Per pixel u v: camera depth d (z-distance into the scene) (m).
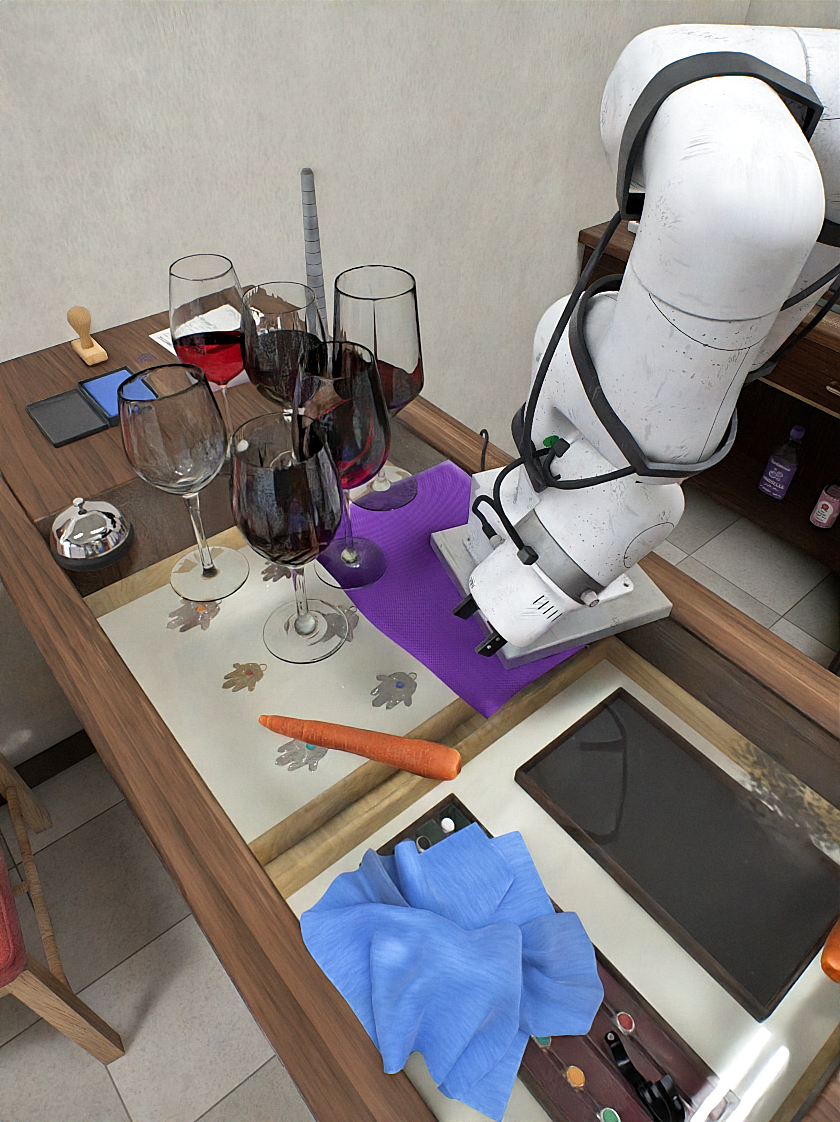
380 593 0.735
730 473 2.100
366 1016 0.469
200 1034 1.243
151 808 0.570
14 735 1.456
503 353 1.787
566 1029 0.460
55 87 0.911
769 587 2.028
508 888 0.523
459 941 0.462
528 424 0.420
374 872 0.517
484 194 1.468
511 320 1.738
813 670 0.675
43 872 1.437
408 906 0.497
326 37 1.094
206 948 1.344
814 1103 0.438
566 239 1.703
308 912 0.508
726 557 2.112
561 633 0.678
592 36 1.417
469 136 1.365
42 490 0.844
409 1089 0.441
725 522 2.221
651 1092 0.426
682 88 0.328
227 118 1.069
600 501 0.490
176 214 1.100
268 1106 1.171
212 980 1.305
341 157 1.222
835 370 1.401
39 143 0.934
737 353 0.361
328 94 1.146
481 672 0.668
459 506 0.833
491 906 0.507
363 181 1.275
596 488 0.493
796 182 0.301
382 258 1.395
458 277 1.550
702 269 0.324
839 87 0.347
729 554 2.121
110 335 1.109
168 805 0.572
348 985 0.482
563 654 0.684
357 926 0.497
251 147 1.116
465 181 1.419
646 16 1.477
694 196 0.310
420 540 0.792
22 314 1.037
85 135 0.963
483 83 1.319
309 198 0.764
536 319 1.796
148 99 0.987
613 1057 0.451
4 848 1.469
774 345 0.515
